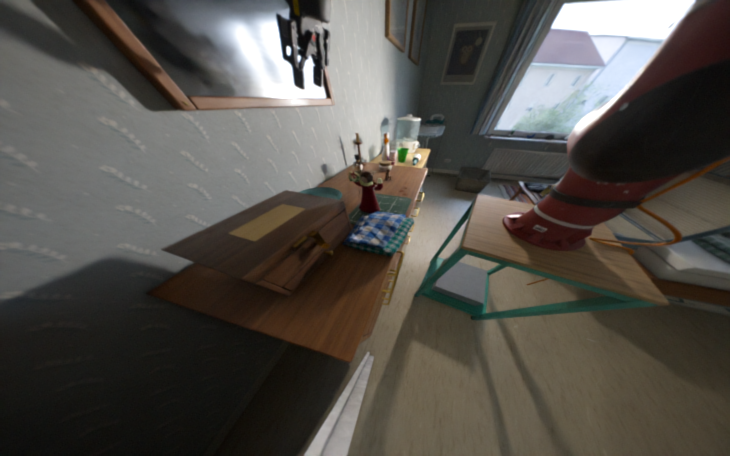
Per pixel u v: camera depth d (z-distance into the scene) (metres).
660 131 0.144
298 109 0.490
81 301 0.243
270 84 0.387
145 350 0.328
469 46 1.624
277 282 0.251
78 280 0.236
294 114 0.482
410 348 0.840
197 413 0.478
